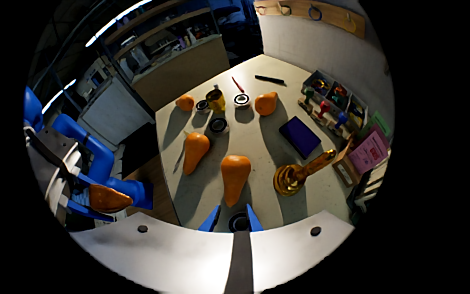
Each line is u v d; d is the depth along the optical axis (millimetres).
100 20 1156
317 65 310
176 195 242
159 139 406
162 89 1706
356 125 120
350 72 158
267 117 315
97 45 2136
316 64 313
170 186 265
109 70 2428
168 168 308
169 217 281
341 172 105
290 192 152
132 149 1750
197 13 1204
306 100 259
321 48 244
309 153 187
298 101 291
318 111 249
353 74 147
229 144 303
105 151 247
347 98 202
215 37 1529
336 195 85
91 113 1246
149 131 1911
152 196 356
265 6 328
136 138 1913
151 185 392
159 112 534
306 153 191
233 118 359
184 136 376
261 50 2720
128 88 1479
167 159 332
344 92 188
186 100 418
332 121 190
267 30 451
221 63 1882
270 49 528
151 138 1764
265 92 386
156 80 1576
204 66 1789
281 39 414
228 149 293
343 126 173
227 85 491
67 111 964
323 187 123
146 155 1544
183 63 1611
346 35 99
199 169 280
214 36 1546
